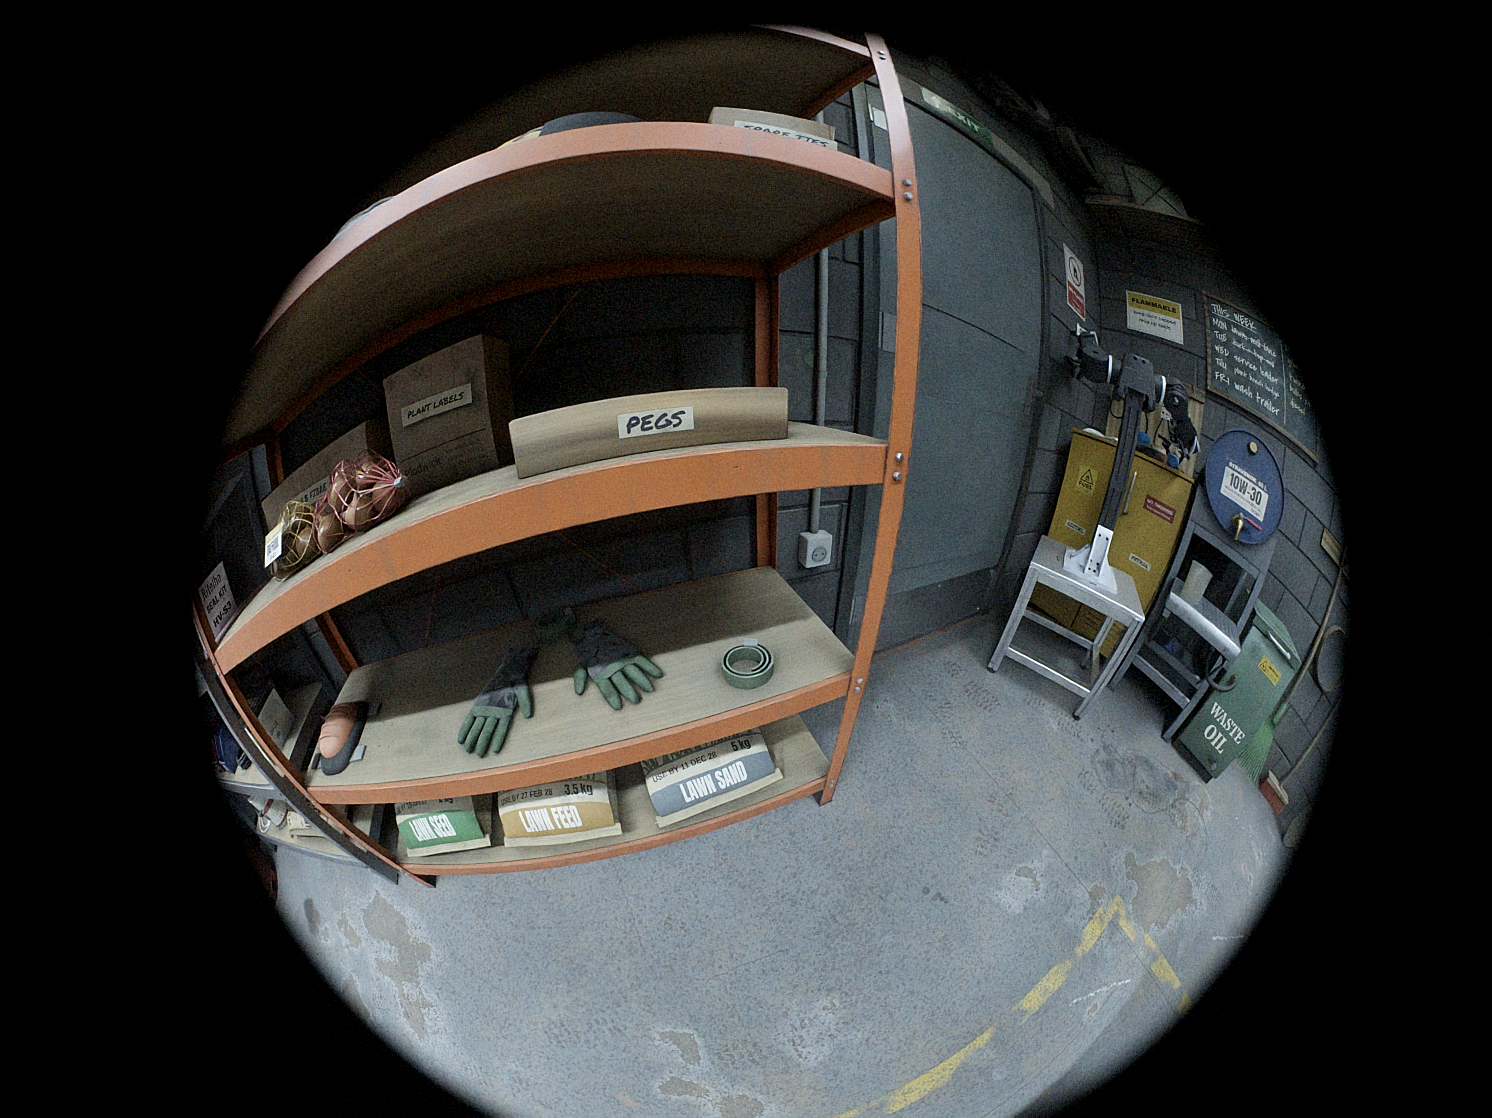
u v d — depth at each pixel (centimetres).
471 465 35.1
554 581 66.0
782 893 61.2
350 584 16.5
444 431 30.3
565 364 45.5
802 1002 39.4
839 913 56.6
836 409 71.4
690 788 63.1
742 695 49.9
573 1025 27.1
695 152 10.9
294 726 23.3
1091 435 93.9
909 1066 21.9
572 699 47.6
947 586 124.7
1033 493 121.9
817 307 56.2
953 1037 25.7
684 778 63.4
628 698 47.5
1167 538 73.6
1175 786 56.8
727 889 61.7
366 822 38.2
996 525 119.7
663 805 60.8
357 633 44.4
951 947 45.5
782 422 32.8
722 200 22.5
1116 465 68.5
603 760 41.5
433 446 30.5
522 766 36.8
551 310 38.5
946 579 122.1
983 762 86.4
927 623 131.7
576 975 38.4
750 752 69.3
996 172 32.9
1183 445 49.7
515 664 51.0
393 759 31.1
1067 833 61.2
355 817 37.0
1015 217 46.1
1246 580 50.8
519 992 29.4
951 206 43.7
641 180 15.6
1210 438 54.1
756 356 56.7
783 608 68.4
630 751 42.6
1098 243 50.6
